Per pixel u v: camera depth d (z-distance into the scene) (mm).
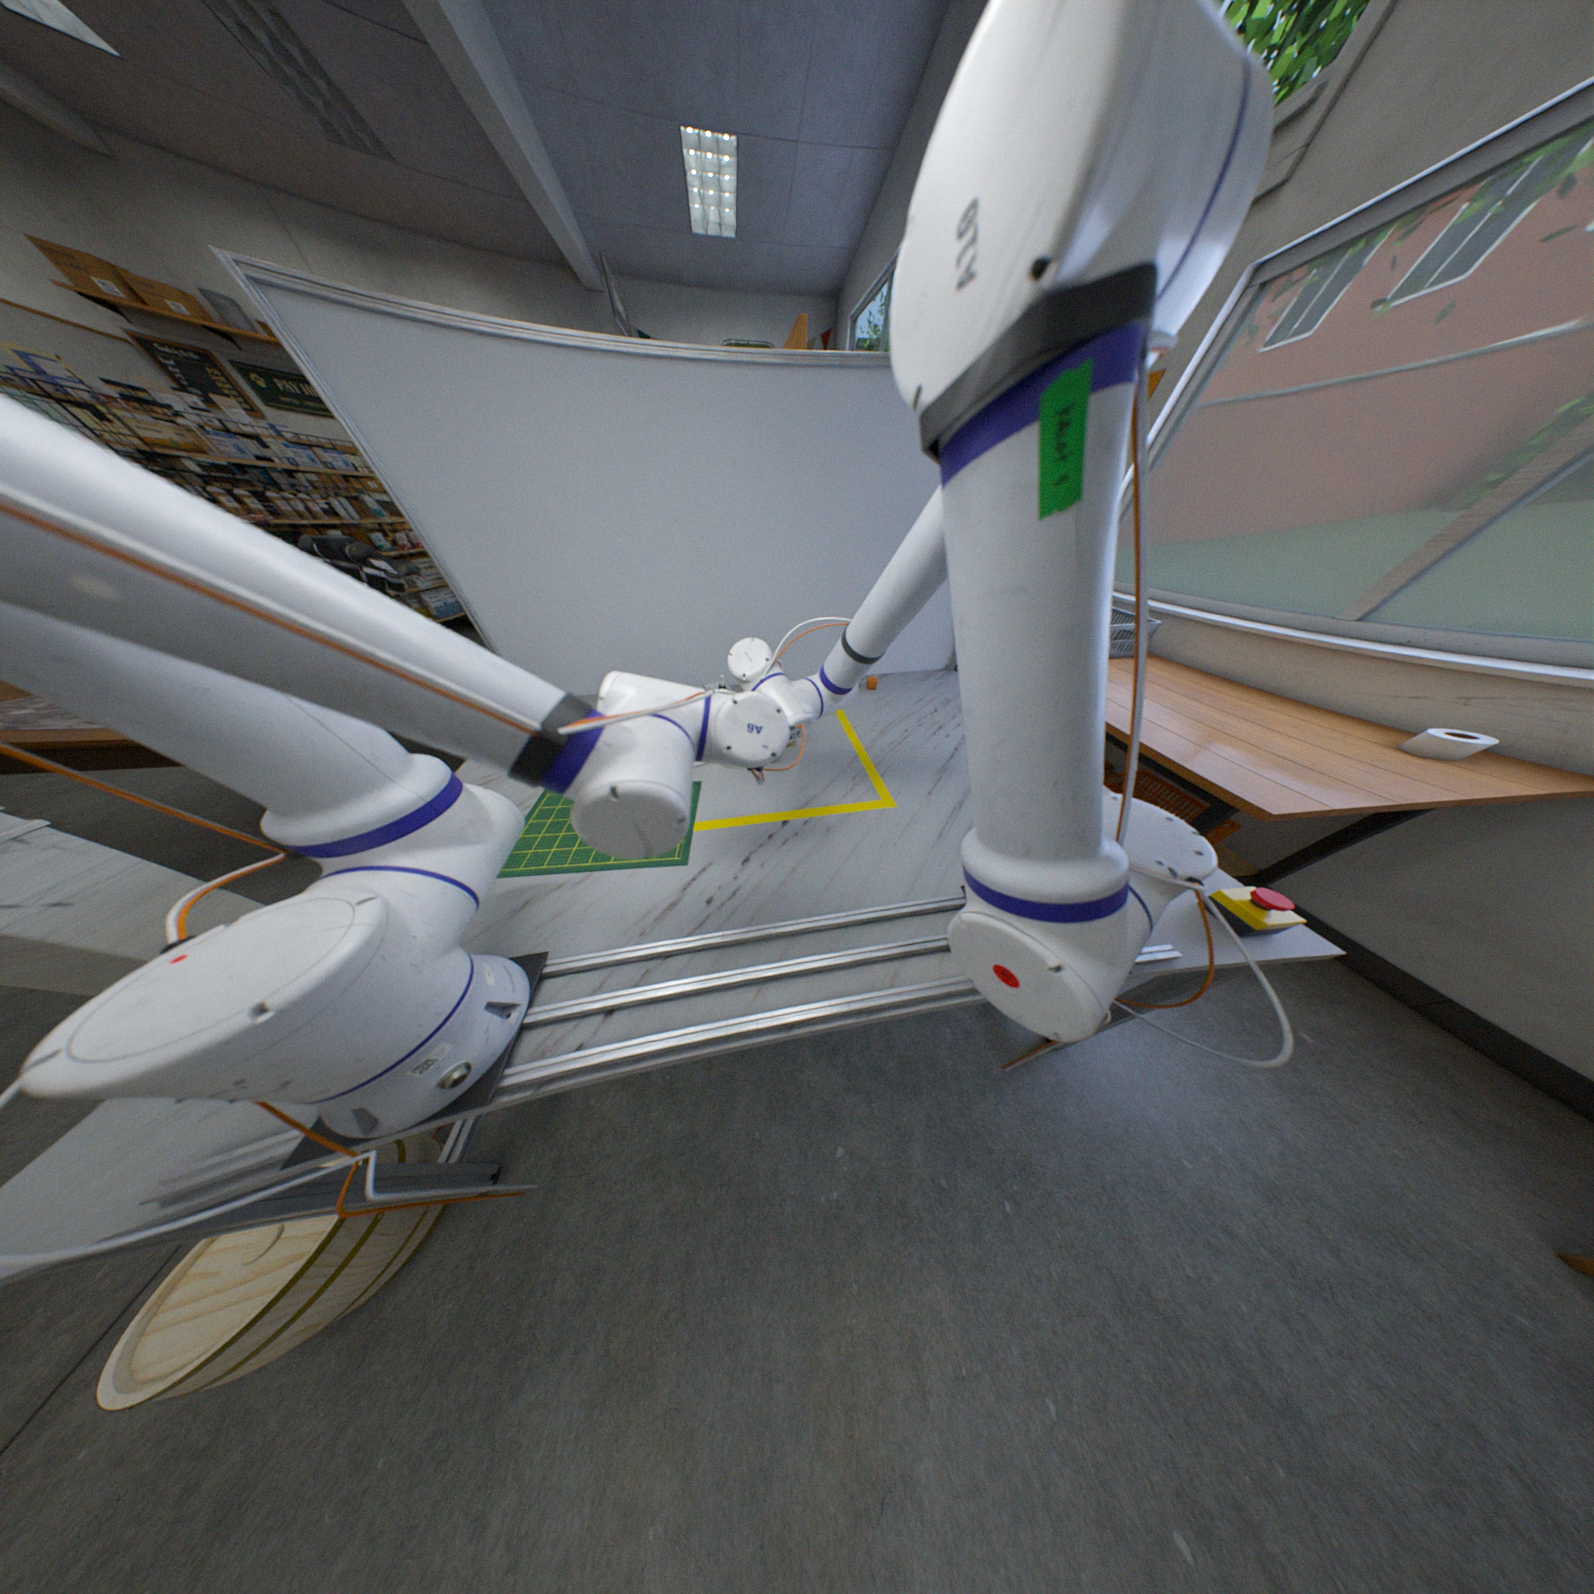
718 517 1141
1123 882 353
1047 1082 1201
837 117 3949
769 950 665
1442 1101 1254
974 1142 1096
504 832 590
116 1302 1013
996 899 394
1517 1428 925
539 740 272
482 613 1215
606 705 396
